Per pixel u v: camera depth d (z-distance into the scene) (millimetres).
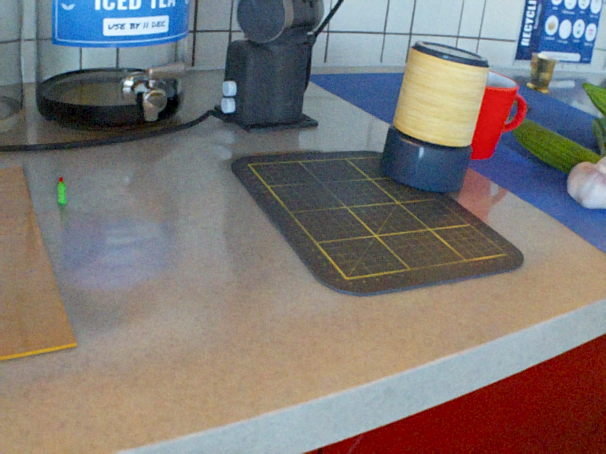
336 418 331
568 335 427
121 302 372
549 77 1020
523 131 696
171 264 417
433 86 530
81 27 562
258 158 597
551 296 430
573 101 1015
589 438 635
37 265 391
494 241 493
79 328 344
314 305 393
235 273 416
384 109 802
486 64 535
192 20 858
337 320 381
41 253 405
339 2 709
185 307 376
